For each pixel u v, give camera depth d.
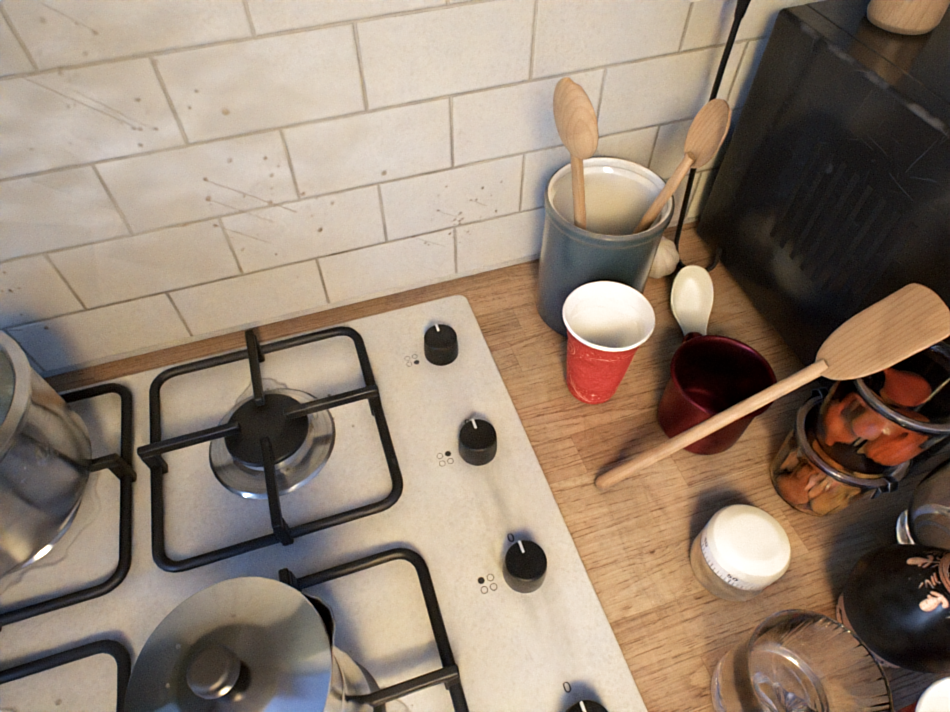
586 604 0.495
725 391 0.604
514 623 0.487
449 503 0.548
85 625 0.492
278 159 0.540
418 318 0.678
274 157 0.537
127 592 0.506
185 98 0.476
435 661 0.472
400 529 0.535
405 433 0.592
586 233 0.544
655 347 0.657
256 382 0.579
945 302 0.459
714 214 0.697
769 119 0.581
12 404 0.435
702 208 0.766
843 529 0.535
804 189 0.562
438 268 0.705
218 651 0.266
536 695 0.457
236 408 0.608
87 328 0.618
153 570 0.517
